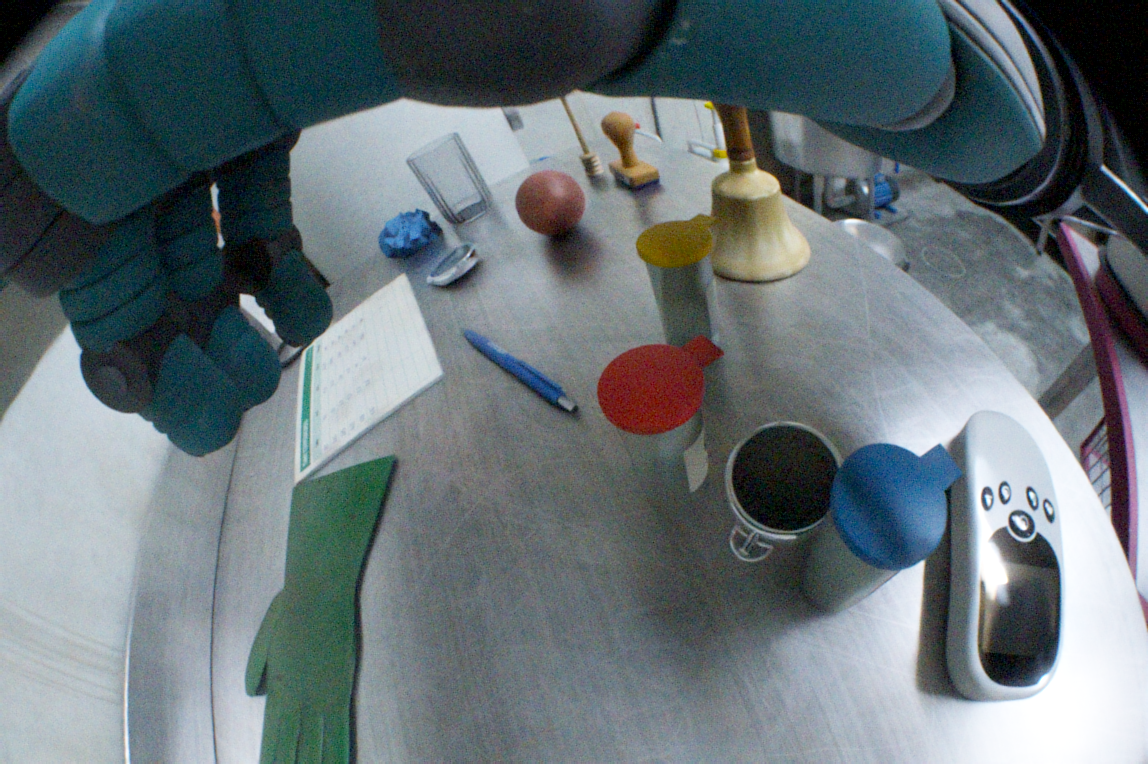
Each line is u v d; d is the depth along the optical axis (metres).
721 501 0.175
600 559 0.185
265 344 0.068
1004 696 0.070
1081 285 0.128
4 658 0.088
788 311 0.205
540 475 0.219
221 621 0.275
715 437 0.190
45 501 0.163
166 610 0.239
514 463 0.229
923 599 0.118
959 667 0.091
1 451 0.125
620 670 0.159
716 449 0.187
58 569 0.161
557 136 1.169
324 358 0.386
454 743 0.168
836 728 0.114
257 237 0.060
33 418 0.161
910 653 0.112
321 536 0.258
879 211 1.273
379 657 0.204
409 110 0.436
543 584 0.190
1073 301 0.643
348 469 0.277
